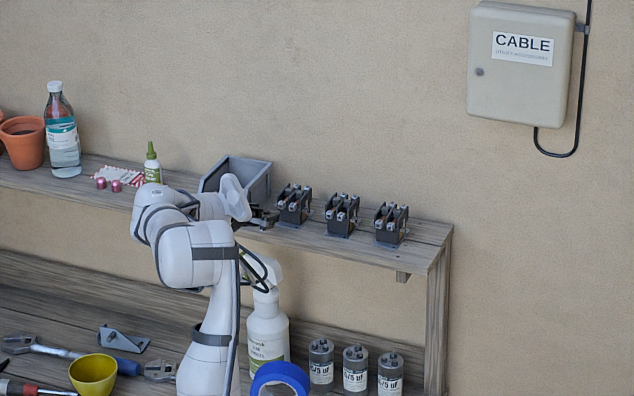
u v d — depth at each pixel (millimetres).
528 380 2450
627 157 2134
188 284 1677
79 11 2468
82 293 2801
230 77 2395
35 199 2772
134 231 1947
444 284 2354
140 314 2757
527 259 2316
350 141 2352
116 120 2564
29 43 2561
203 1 2336
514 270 2340
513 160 2228
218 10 2332
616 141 2128
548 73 2048
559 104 2068
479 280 2384
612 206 2191
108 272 2788
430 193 2334
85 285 2785
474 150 2251
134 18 2421
